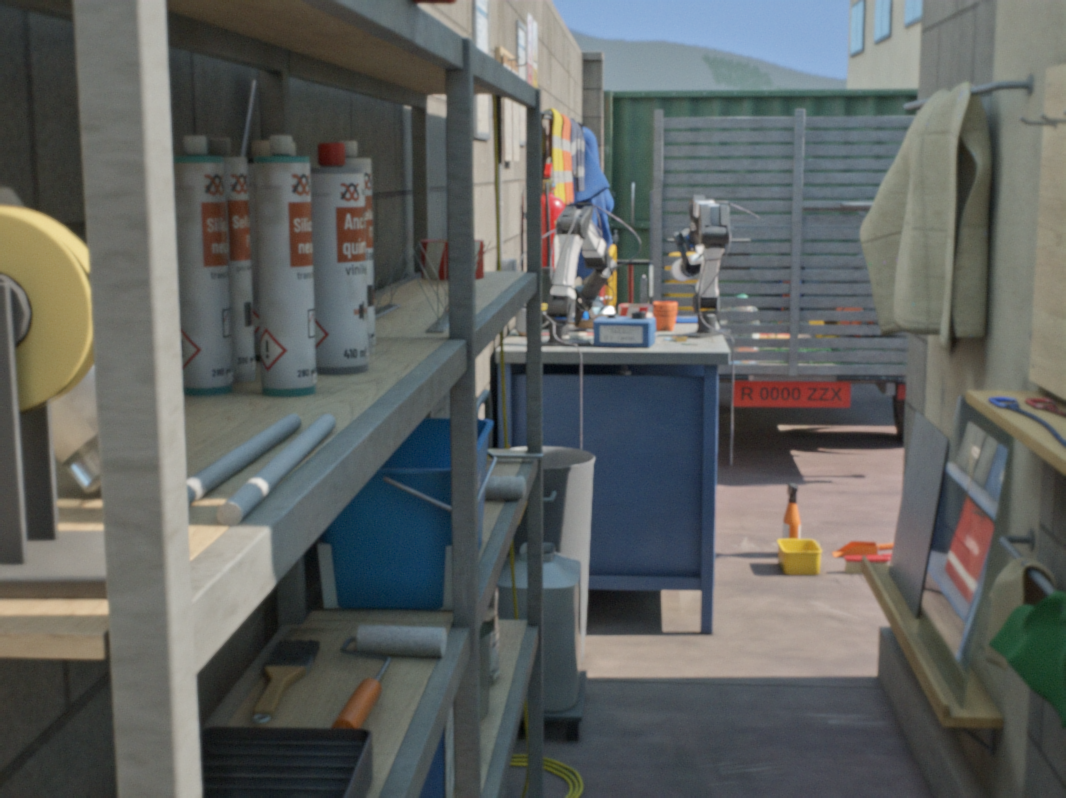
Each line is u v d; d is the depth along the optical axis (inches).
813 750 139.21
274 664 62.23
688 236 188.31
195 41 52.22
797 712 148.90
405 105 101.61
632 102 405.75
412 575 70.82
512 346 171.98
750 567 202.79
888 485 254.53
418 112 107.08
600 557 174.43
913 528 141.03
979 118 115.01
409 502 69.94
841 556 207.83
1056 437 83.61
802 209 249.48
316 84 79.83
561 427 172.07
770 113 403.77
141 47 22.78
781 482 257.23
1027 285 105.23
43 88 43.82
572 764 136.13
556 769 134.84
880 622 178.17
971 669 121.35
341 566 70.93
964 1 127.18
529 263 108.36
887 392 254.27
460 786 70.22
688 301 253.72
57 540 28.93
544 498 153.84
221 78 62.07
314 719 57.33
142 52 22.79
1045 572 95.10
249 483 33.79
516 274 106.47
